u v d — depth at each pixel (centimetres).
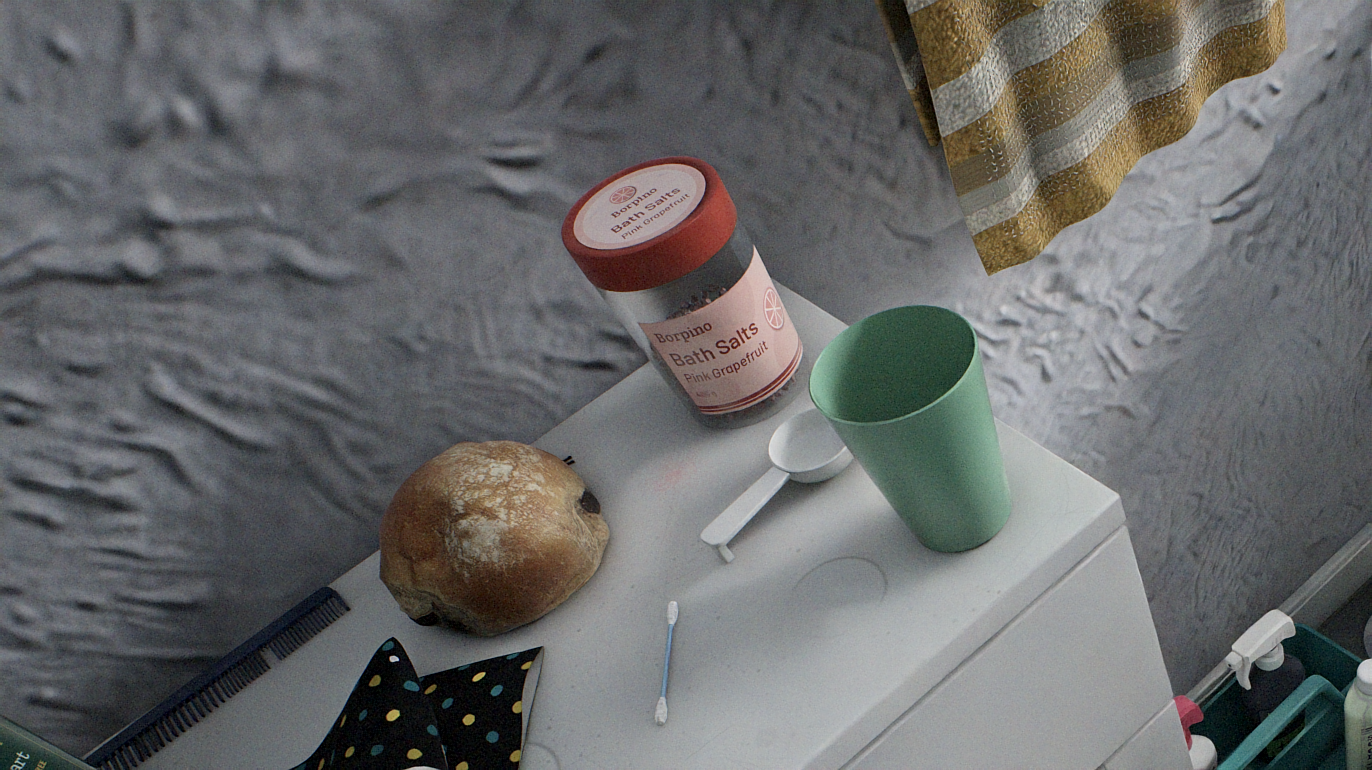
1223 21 68.8
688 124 58.1
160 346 48.1
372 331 53.3
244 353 50.3
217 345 49.5
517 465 50.5
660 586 52.0
